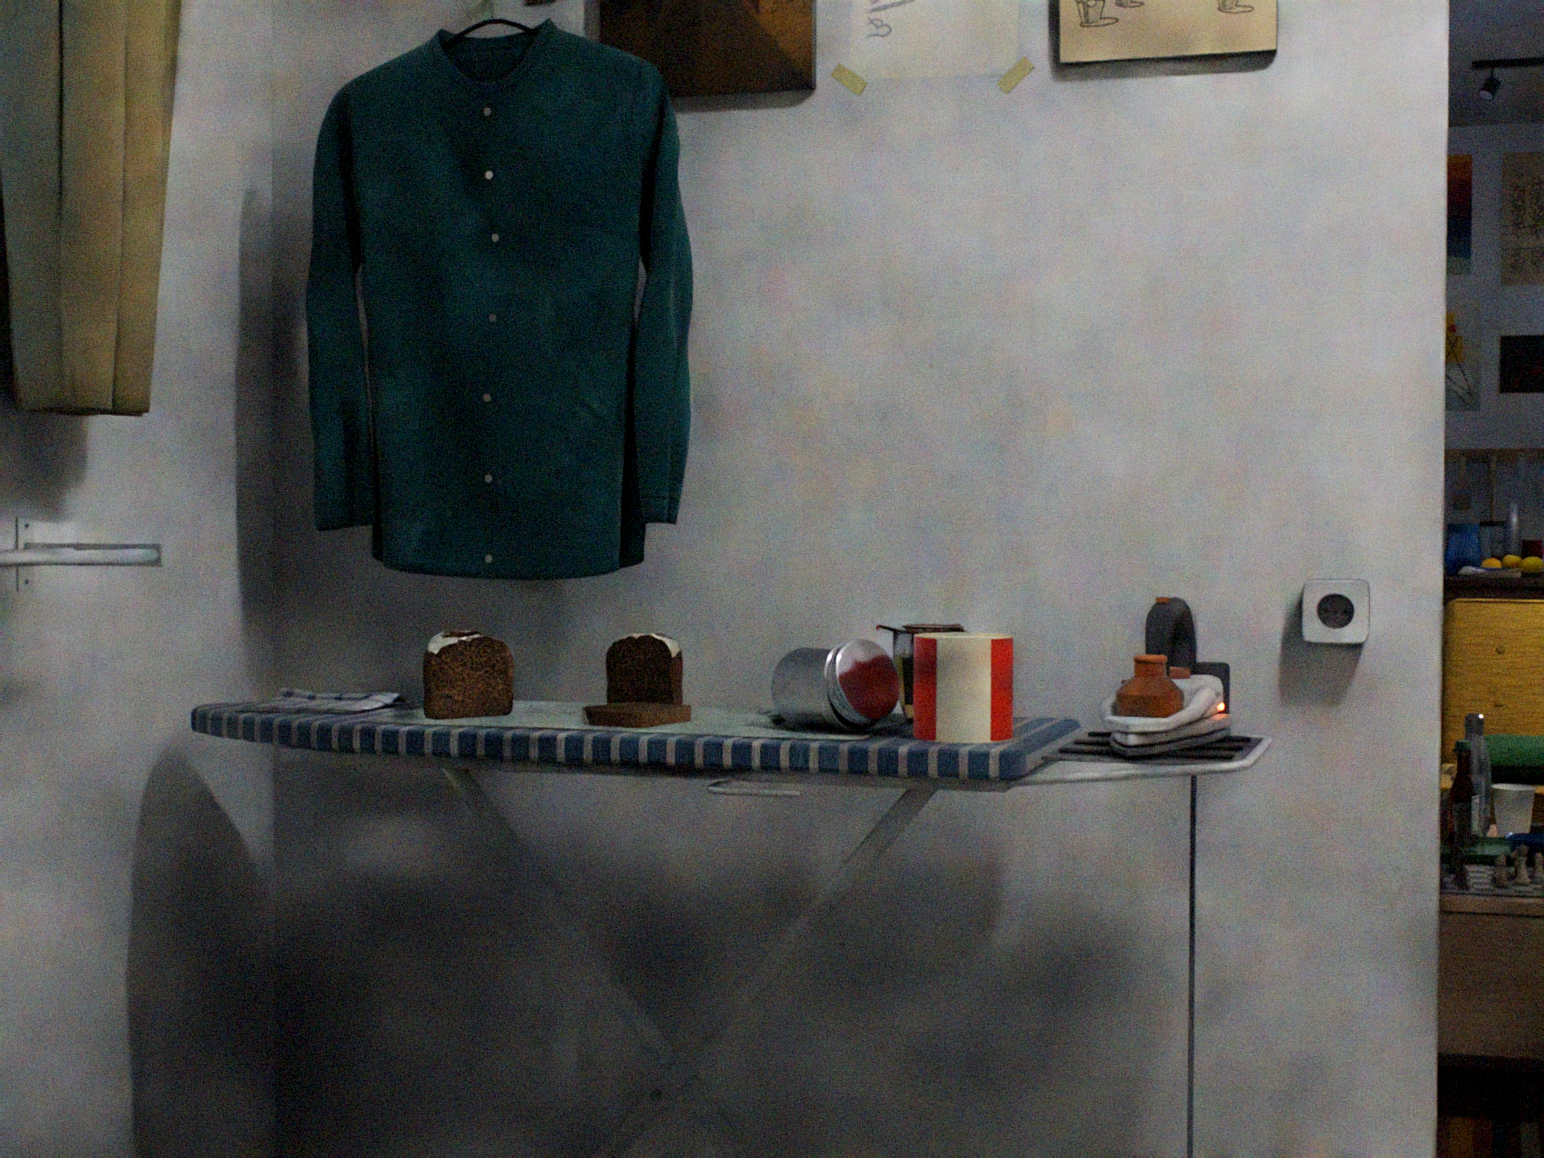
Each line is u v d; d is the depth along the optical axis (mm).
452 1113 2761
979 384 2526
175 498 2608
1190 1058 2375
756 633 2619
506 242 2554
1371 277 2387
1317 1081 2426
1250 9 2403
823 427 2586
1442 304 2366
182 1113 2636
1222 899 2454
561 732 2240
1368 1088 2409
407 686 2766
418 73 2573
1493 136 9069
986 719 2148
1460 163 9094
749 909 2630
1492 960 3842
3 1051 2313
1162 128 2454
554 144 2513
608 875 2686
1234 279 2433
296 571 2811
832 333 2580
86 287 2216
